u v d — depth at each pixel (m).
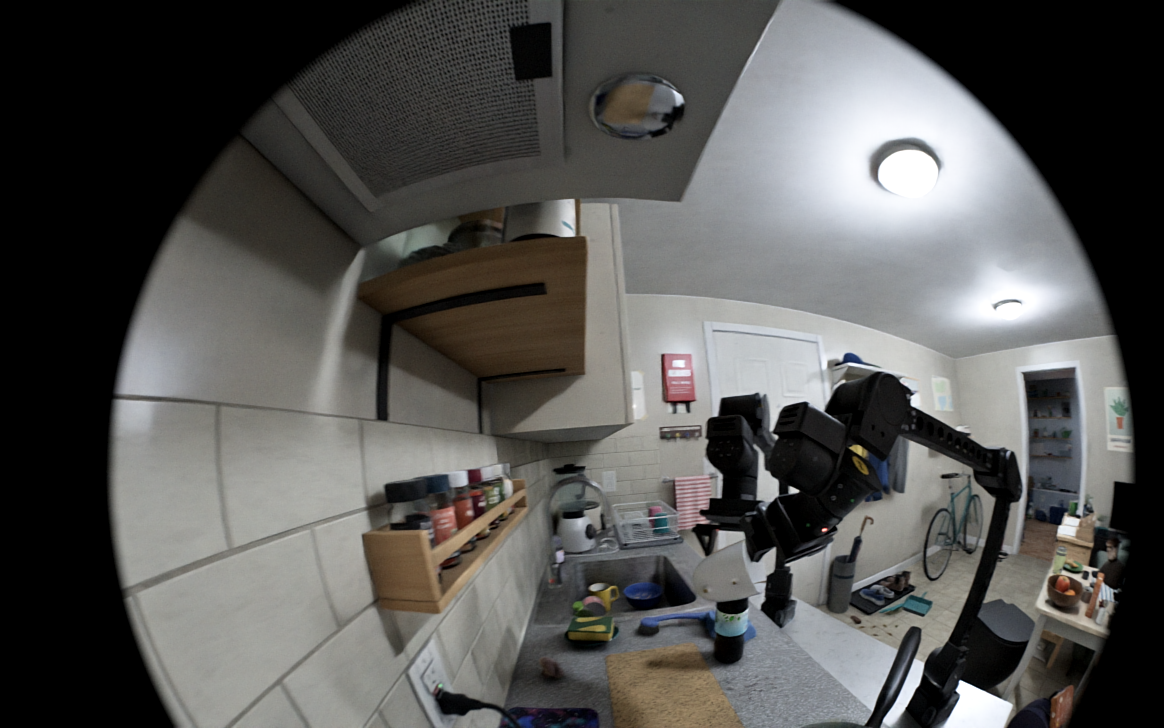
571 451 1.778
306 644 0.111
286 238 0.082
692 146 0.134
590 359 0.672
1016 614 0.536
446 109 0.071
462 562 0.316
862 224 0.792
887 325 1.832
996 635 0.541
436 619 0.313
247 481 0.088
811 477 0.249
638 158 0.150
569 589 0.976
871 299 1.472
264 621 0.081
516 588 0.730
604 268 0.659
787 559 0.291
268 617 0.086
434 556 0.227
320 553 0.149
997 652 0.499
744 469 0.422
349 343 0.192
